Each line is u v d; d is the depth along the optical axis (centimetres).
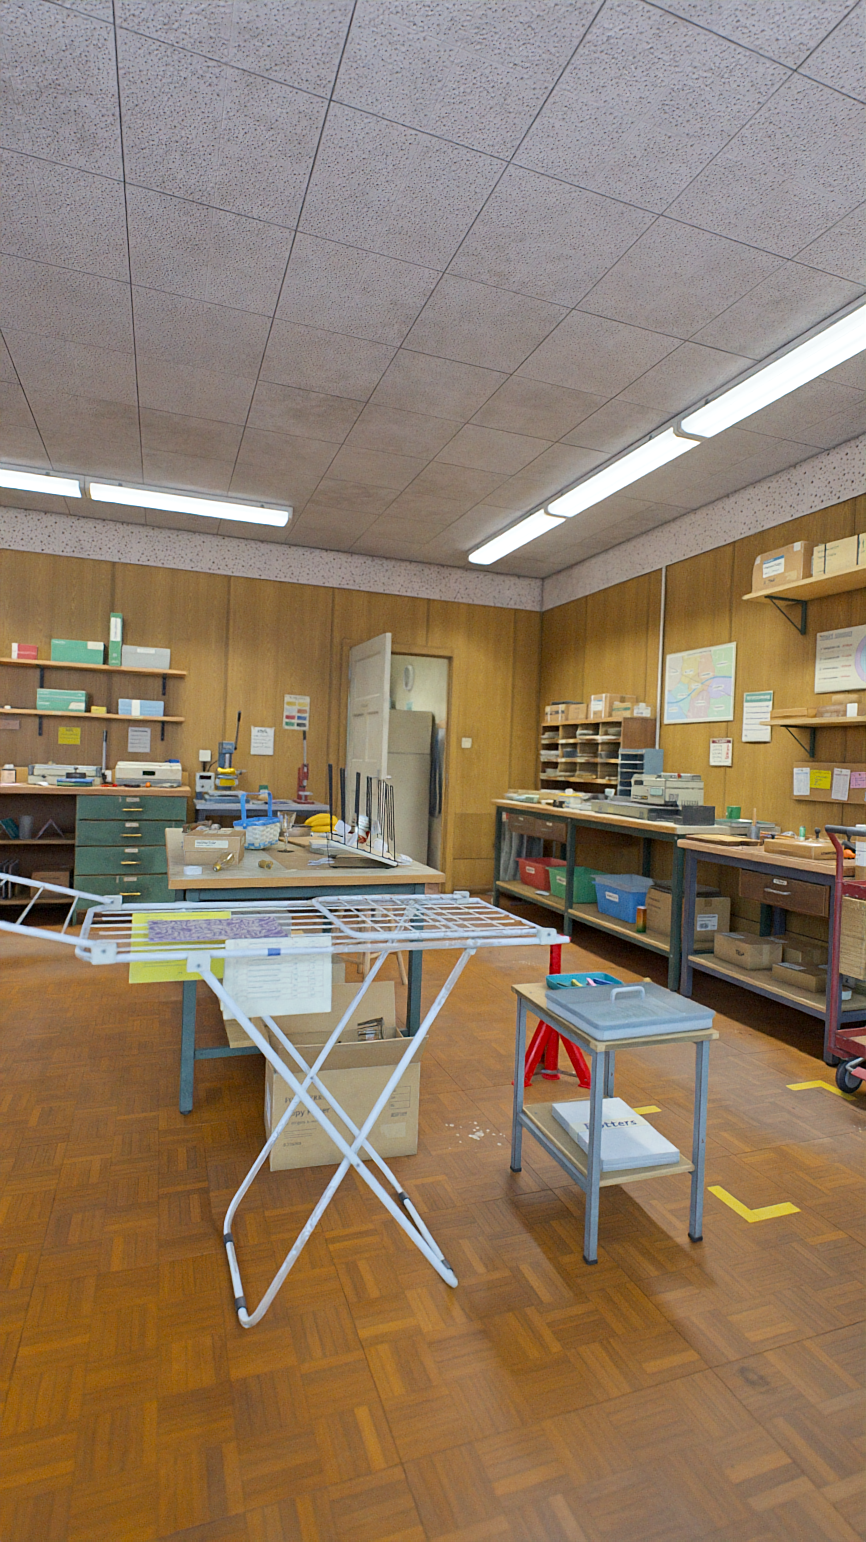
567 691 621.5
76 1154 210.4
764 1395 137.3
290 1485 117.2
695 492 446.1
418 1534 110.5
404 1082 215.6
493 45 172.9
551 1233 182.6
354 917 537.2
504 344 296.0
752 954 349.9
